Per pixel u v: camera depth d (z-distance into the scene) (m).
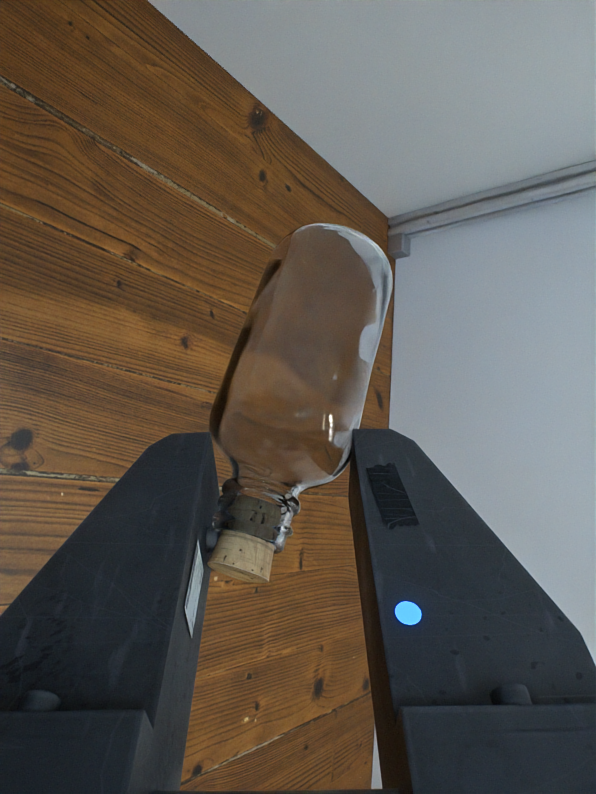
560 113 0.577
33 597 0.097
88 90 0.425
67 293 0.405
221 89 0.548
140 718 0.072
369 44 0.507
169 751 0.086
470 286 0.757
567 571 0.617
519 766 0.066
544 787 0.064
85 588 0.098
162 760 0.082
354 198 0.752
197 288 0.510
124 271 0.446
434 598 0.094
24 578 0.369
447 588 0.096
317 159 0.683
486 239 0.754
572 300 0.667
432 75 0.540
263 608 0.563
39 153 0.391
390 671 0.083
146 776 0.073
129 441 0.443
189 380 0.497
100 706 0.080
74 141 0.414
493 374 0.714
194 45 0.520
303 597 0.618
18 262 0.376
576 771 0.065
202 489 0.122
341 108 0.598
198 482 0.120
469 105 0.577
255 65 0.544
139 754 0.070
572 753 0.067
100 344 0.425
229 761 0.513
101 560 0.103
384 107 0.591
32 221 0.385
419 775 0.066
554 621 0.090
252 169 0.581
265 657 0.562
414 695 0.080
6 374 0.366
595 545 0.604
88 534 0.109
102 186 0.432
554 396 0.661
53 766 0.067
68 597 0.096
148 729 0.075
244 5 0.474
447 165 0.687
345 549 0.692
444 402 0.751
